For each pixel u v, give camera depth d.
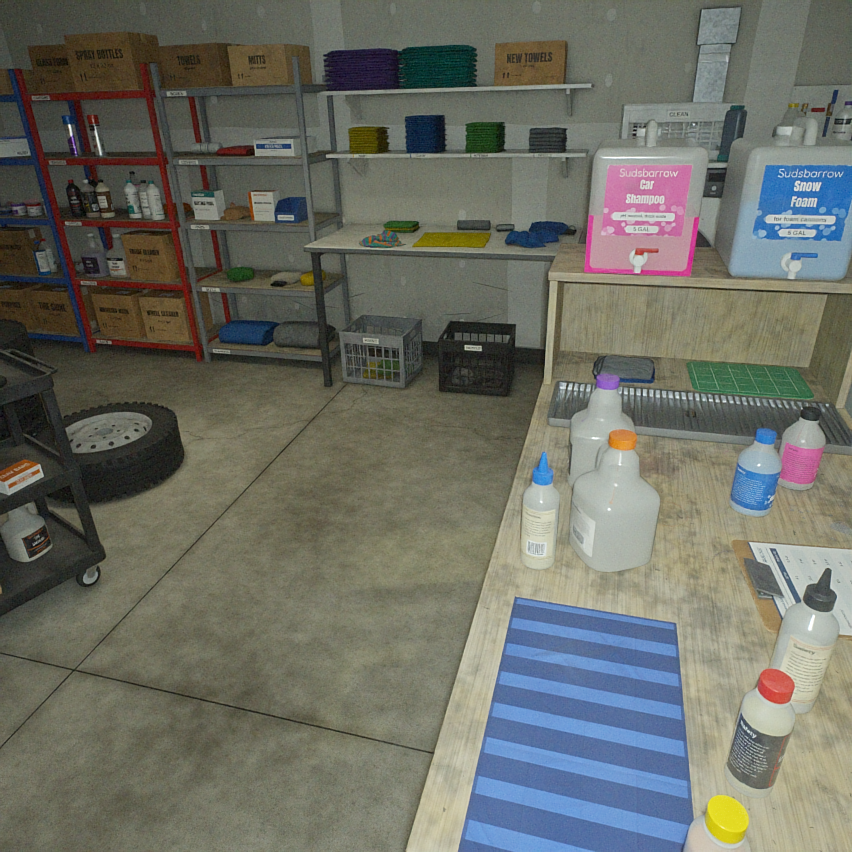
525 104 3.739
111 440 3.096
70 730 1.917
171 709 1.974
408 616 2.300
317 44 3.894
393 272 4.399
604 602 1.052
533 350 4.374
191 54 3.709
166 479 3.173
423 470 3.187
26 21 4.311
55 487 2.224
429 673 2.071
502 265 4.181
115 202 4.730
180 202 4.090
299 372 4.362
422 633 2.226
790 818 0.735
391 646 2.177
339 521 2.824
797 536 1.192
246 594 2.423
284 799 1.712
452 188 4.053
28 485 2.227
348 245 3.704
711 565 1.126
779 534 1.198
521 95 3.724
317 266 3.786
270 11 3.884
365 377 4.196
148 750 1.851
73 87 4.055
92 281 4.532
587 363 1.968
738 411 1.599
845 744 0.816
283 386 4.158
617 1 3.412
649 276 1.578
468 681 0.918
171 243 4.376
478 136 3.638
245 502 2.975
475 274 4.254
